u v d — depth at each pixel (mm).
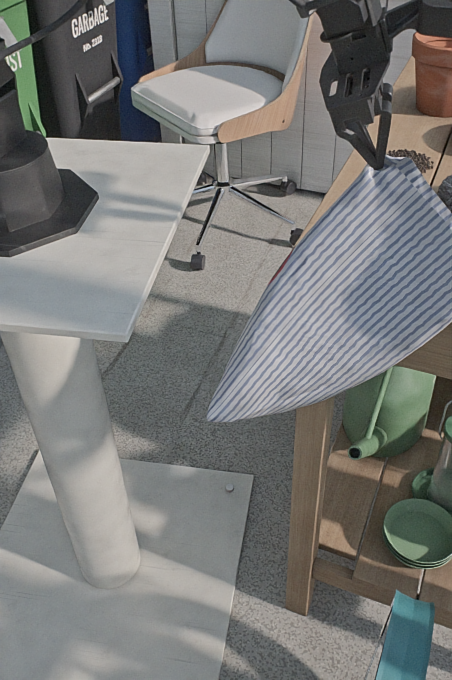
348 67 600
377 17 567
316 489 1030
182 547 1418
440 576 1149
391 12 571
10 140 783
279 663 1242
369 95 555
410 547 1171
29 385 967
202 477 1556
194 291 2127
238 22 2191
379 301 721
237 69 2206
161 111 2024
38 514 1494
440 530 1193
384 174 672
